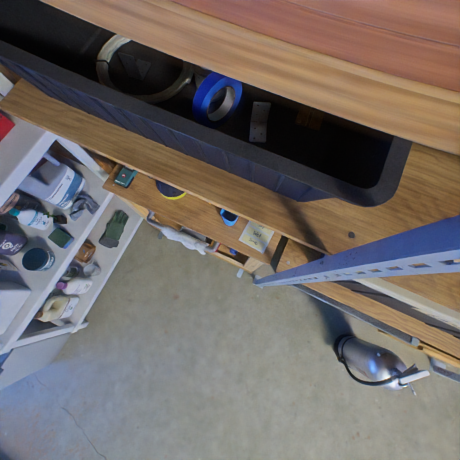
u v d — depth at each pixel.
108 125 0.559
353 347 1.291
